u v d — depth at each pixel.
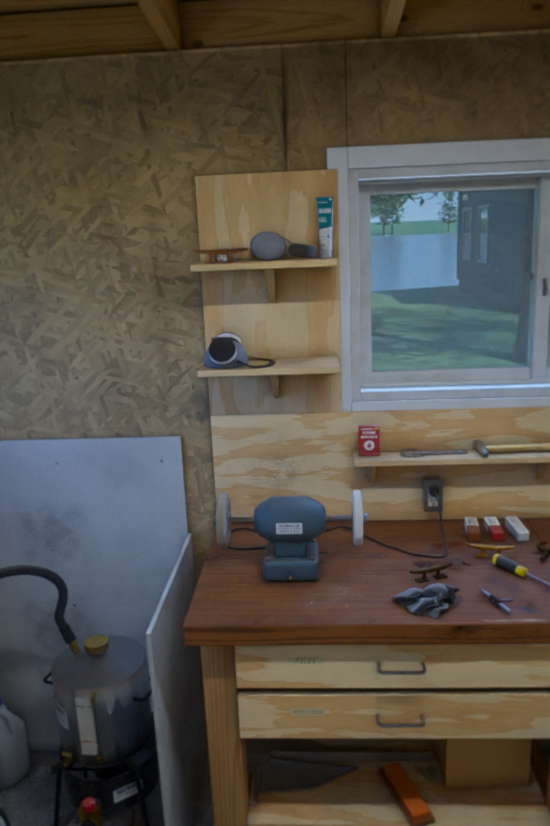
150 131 2.089
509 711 1.783
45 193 2.150
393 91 2.024
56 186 2.143
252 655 1.787
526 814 1.943
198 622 1.761
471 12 1.980
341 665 1.779
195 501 2.365
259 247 1.994
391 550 2.109
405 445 2.261
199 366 2.253
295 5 2.002
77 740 2.073
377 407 2.239
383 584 1.910
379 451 2.213
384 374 2.330
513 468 2.259
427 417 2.235
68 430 2.331
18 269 2.211
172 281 2.192
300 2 2.000
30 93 2.083
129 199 2.140
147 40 2.047
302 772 2.128
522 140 2.024
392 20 1.867
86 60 2.052
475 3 1.974
